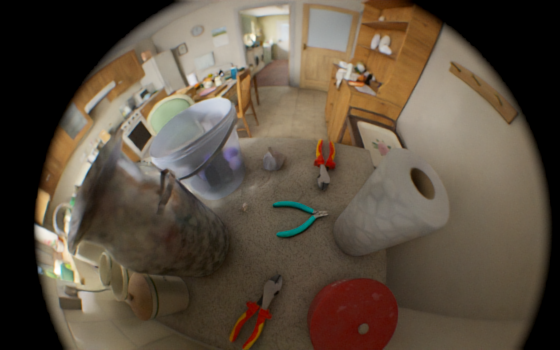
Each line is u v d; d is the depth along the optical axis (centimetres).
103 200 5.4
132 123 89.4
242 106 114.5
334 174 38.6
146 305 15.7
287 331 27.6
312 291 30.2
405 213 12.0
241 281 30.5
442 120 36.4
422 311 54.1
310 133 165.2
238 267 31.3
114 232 7.5
